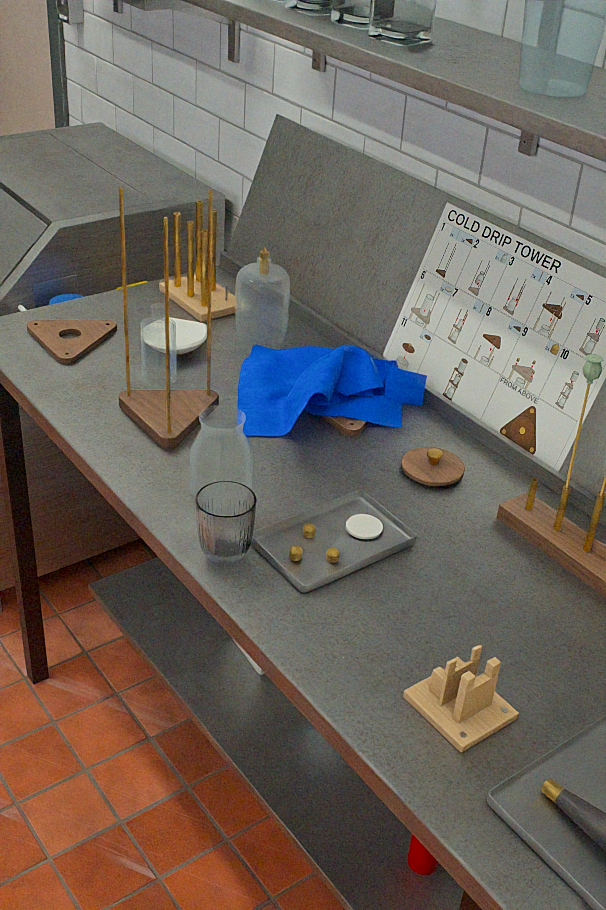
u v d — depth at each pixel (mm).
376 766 1122
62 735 2259
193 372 1804
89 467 1558
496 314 1667
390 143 1873
